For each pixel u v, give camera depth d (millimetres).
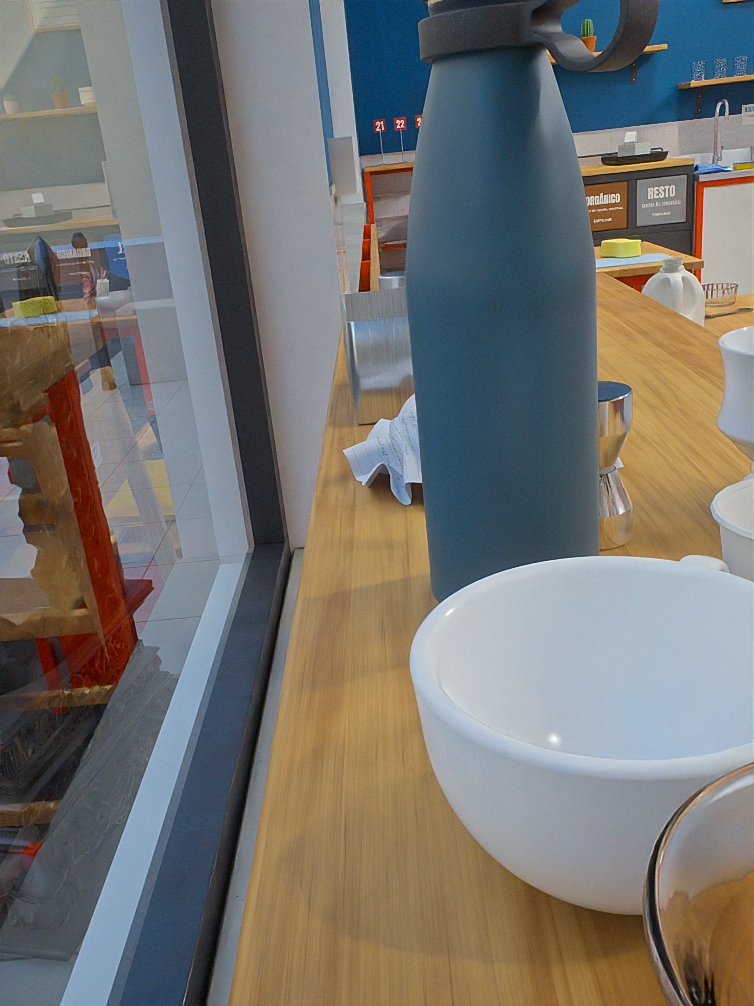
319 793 290
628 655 284
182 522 3437
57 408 1681
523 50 312
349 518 503
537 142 315
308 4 1260
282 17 1265
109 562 1839
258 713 1105
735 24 4962
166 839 859
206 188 1294
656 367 741
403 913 242
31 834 1585
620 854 199
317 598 417
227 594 1444
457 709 215
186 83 1248
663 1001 212
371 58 5004
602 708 284
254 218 1357
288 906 248
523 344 329
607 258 3500
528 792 201
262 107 1305
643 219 4840
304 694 344
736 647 261
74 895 1623
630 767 190
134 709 1917
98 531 1806
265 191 1344
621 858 200
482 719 271
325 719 328
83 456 1773
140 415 4996
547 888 219
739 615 259
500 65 310
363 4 4914
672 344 810
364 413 665
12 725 1516
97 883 1675
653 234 4862
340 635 383
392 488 516
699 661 272
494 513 353
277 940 238
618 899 209
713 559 286
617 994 214
